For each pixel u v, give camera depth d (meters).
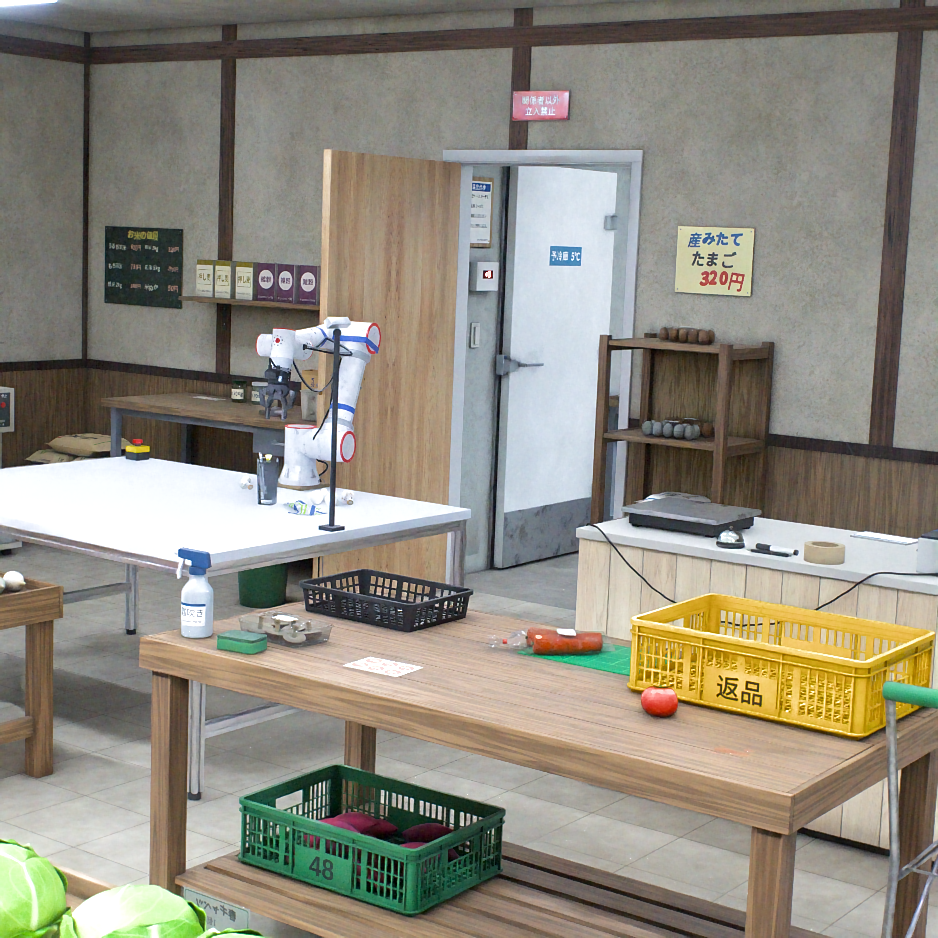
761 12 6.881
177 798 3.843
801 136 6.825
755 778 2.959
